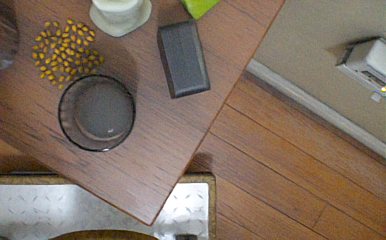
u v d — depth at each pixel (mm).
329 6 674
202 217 1188
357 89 979
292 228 1385
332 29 748
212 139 1360
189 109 550
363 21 651
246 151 1369
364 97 1004
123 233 698
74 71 534
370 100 999
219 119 1361
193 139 551
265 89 1371
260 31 556
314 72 1049
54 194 1155
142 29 544
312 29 803
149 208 548
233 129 1365
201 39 550
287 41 948
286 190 1382
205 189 1187
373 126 1202
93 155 541
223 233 1368
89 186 542
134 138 545
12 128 533
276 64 1180
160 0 545
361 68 696
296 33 871
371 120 1156
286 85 1281
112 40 541
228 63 553
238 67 554
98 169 542
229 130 1364
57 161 538
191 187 1184
